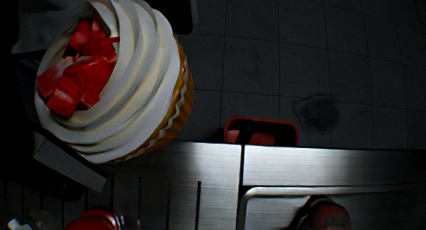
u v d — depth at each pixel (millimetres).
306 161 381
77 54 81
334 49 1324
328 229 397
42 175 52
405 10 1394
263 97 1274
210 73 1285
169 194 369
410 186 378
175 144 380
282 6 1352
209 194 371
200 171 376
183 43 1305
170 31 82
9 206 356
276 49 1312
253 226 481
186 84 97
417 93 1305
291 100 1275
